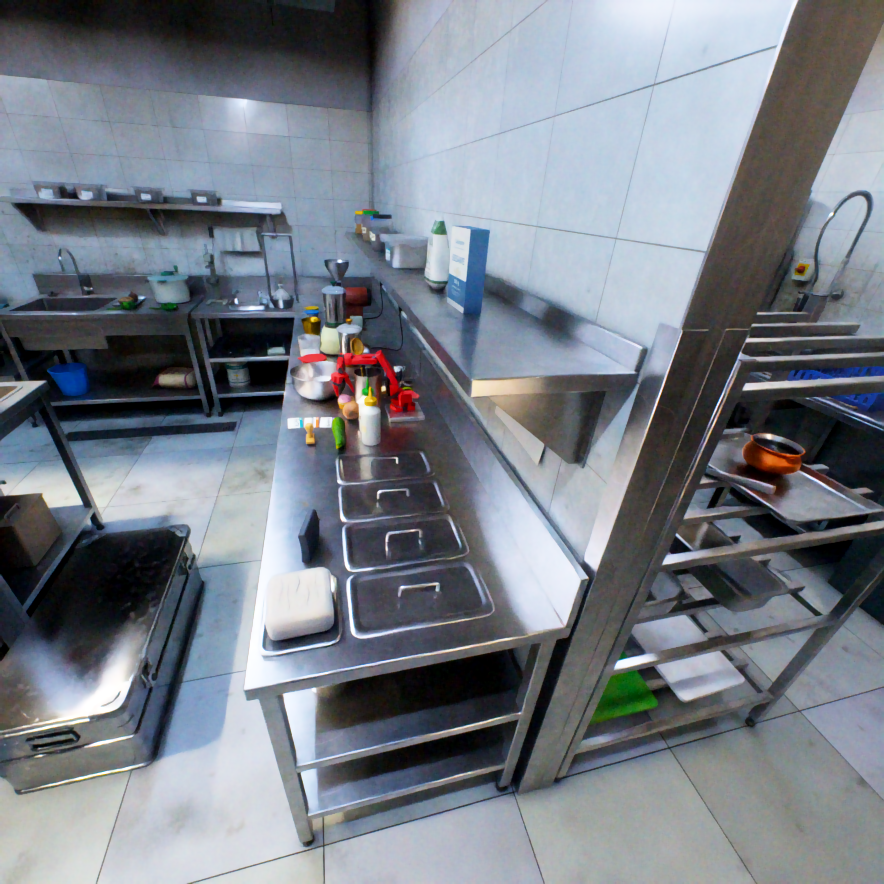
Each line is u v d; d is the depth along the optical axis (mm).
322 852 1214
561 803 1340
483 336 807
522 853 1233
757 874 1218
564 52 807
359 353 1767
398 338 2680
